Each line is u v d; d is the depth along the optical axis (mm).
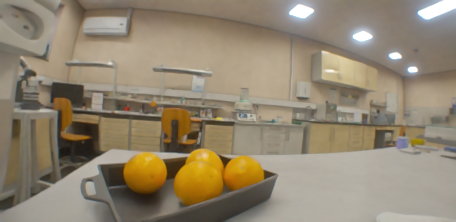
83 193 172
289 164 576
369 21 2392
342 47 3781
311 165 570
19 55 158
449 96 3148
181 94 2944
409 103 4446
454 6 1478
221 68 3169
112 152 523
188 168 255
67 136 1754
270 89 3394
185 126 2061
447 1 1417
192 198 234
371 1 1833
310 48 3636
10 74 151
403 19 1834
